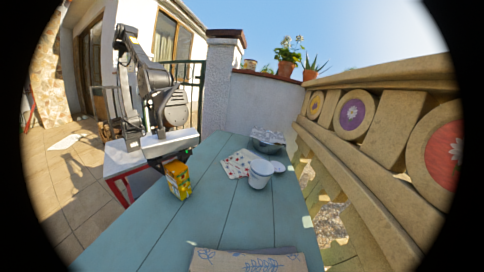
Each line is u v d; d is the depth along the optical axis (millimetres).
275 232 202
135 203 188
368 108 184
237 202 275
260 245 172
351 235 139
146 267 88
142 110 992
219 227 201
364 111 199
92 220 288
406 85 86
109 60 826
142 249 112
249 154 476
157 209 198
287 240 183
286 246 163
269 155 549
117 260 75
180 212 211
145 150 115
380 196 110
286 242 179
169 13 1270
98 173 577
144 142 118
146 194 222
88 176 501
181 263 116
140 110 989
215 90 738
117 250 88
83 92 1342
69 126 918
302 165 552
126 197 535
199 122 897
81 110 1525
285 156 562
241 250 155
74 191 340
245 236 189
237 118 795
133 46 200
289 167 470
